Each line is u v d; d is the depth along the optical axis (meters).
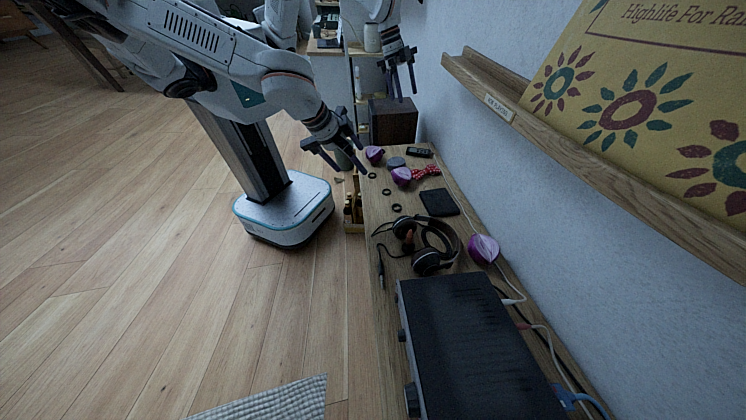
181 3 0.420
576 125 0.350
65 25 2.836
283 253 1.522
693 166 0.259
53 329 1.294
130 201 1.874
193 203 1.856
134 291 1.393
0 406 1.128
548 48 0.453
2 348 1.261
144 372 1.145
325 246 1.554
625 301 0.378
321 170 2.173
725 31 0.254
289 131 2.704
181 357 1.168
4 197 1.904
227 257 1.513
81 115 2.744
